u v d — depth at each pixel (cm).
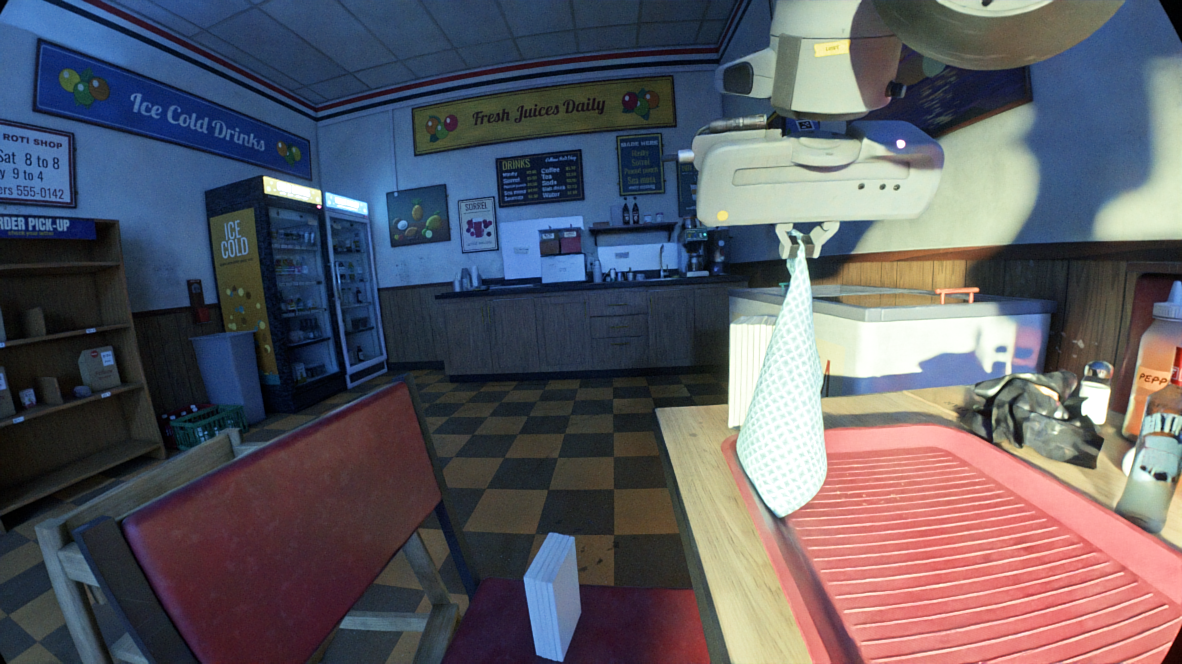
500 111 359.4
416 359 416.8
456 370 342.3
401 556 119.9
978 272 98.6
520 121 359.7
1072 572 15.8
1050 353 75.0
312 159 375.3
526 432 226.8
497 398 297.4
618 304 314.0
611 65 343.3
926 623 16.4
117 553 15.8
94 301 169.6
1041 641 12.7
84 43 140.4
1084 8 6.4
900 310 77.2
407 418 48.9
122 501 36.5
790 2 18.4
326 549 31.5
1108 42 46.3
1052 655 11.8
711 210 30.4
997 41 8.9
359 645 83.2
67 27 127.1
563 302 322.2
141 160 195.5
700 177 29.2
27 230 113.3
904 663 14.6
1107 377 30.6
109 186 175.3
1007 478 26.7
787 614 19.7
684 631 45.0
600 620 48.1
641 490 156.4
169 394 220.7
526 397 295.9
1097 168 57.1
